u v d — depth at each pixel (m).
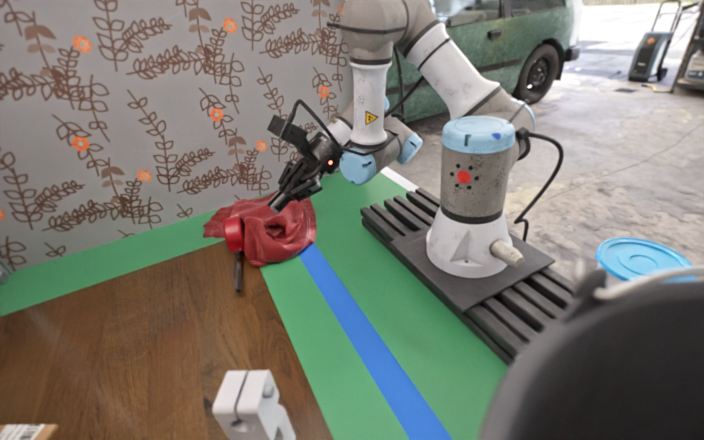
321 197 0.848
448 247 0.502
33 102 0.609
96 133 0.670
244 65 0.739
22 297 0.634
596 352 0.180
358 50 0.484
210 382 0.449
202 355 0.486
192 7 0.655
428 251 0.547
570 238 1.801
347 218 0.757
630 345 0.186
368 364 0.452
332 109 0.876
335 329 0.506
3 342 0.541
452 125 0.456
